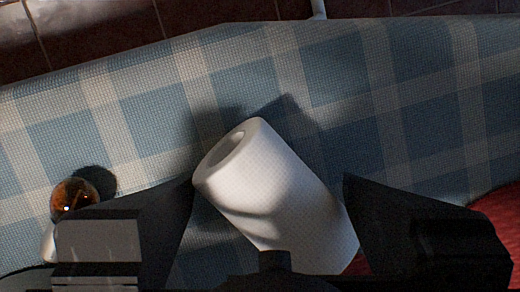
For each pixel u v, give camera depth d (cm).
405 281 15.7
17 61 106.5
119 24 107.0
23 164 24.1
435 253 15.7
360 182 21.6
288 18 111.6
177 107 24.2
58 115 23.6
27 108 23.3
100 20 106.2
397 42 24.7
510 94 26.5
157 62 23.5
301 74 24.6
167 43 24.0
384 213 18.8
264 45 23.9
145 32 108.2
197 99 24.3
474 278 15.6
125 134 24.3
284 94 24.8
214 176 21.2
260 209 21.6
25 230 25.2
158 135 24.6
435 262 15.5
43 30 105.2
